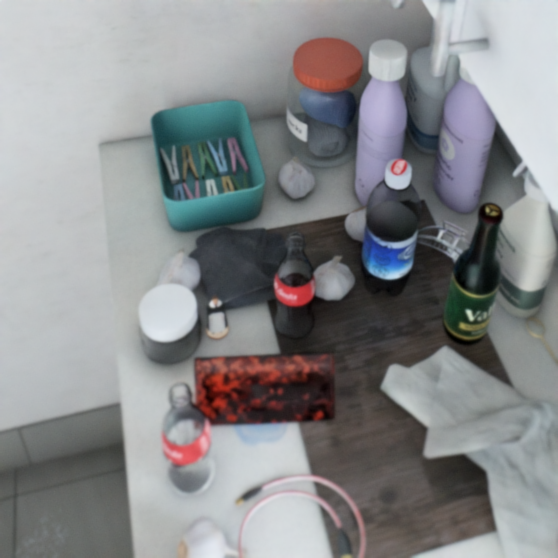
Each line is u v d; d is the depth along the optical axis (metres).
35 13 1.193
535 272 1.083
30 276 1.510
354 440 0.996
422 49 1.367
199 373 0.983
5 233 1.430
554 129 0.544
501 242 1.119
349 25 1.370
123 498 1.811
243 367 0.988
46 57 1.242
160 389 1.037
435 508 0.939
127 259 1.187
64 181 1.398
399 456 0.983
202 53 1.319
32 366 1.665
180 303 1.053
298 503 0.939
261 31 1.326
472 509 0.941
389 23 1.392
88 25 1.230
